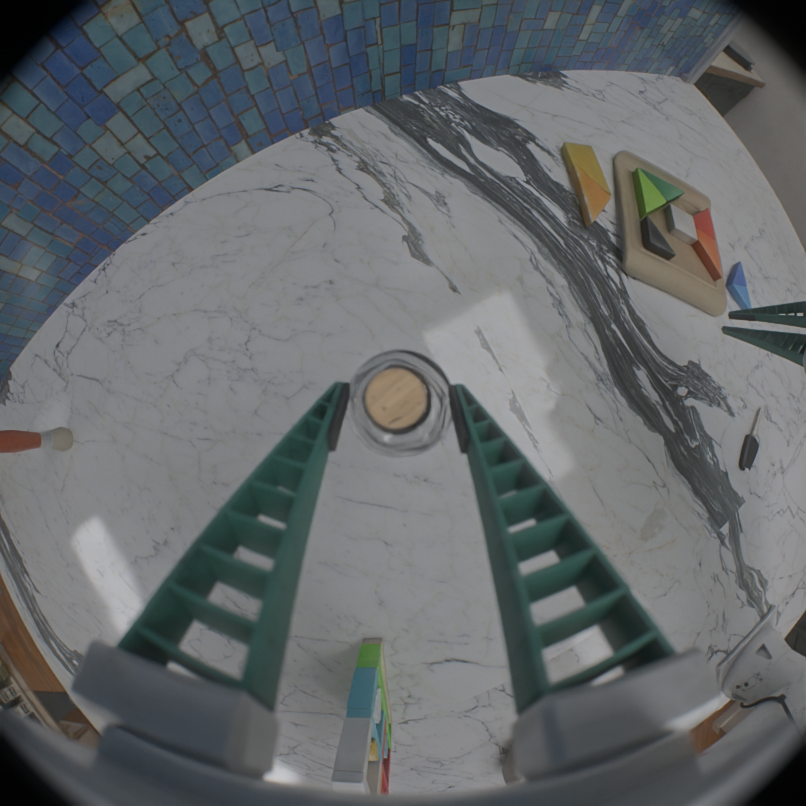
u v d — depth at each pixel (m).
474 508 0.316
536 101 0.331
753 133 0.615
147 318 0.317
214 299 0.318
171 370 0.316
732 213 0.332
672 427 0.320
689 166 0.333
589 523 0.316
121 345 0.316
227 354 0.317
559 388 0.320
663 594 0.315
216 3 0.115
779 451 0.322
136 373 0.315
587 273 0.324
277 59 0.208
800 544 0.319
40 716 0.988
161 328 0.317
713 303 0.308
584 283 0.323
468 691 0.310
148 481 0.312
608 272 0.324
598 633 0.313
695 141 0.335
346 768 0.141
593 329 0.322
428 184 0.324
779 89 0.354
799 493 0.321
